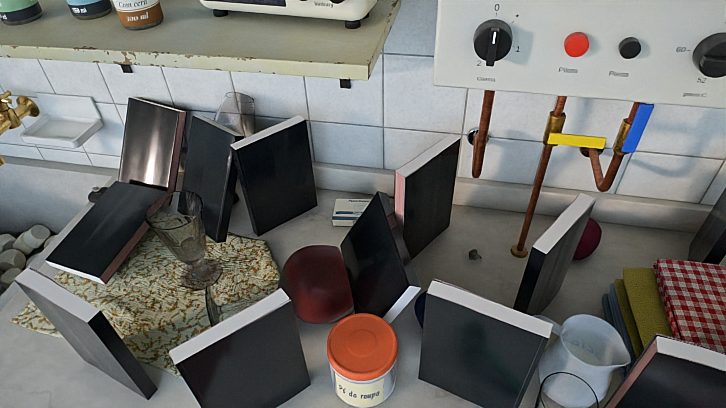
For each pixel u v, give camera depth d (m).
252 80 0.901
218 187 0.869
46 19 0.721
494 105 0.823
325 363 0.719
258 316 0.537
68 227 1.011
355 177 0.980
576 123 0.811
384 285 0.716
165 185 0.963
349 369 0.607
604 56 0.498
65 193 1.229
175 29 0.663
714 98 0.501
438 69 0.551
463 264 0.852
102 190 1.088
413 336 0.747
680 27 0.462
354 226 0.851
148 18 0.660
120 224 0.897
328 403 0.672
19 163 1.198
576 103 0.787
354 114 0.901
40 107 1.079
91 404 0.683
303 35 0.626
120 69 0.953
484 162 0.908
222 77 0.911
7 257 1.302
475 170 0.757
